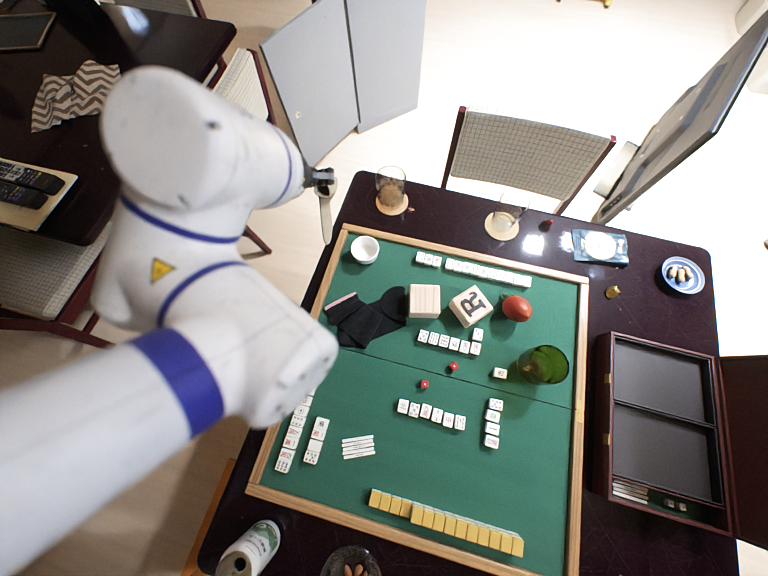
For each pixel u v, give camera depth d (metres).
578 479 0.574
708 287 0.731
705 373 0.626
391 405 0.633
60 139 0.920
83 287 1.098
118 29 1.106
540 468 0.590
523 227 0.794
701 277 0.721
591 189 1.534
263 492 0.571
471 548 0.547
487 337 0.681
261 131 0.274
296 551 0.556
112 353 0.183
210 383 0.202
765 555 1.007
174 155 0.216
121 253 0.251
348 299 0.710
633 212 1.483
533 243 0.777
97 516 1.066
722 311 1.303
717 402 0.596
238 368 0.217
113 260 0.255
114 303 0.266
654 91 1.775
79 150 0.904
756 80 1.726
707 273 0.744
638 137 1.652
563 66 1.859
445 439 0.609
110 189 0.852
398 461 0.596
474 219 0.804
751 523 0.510
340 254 0.756
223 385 0.209
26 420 0.142
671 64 1.855
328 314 0.698
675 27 1.979
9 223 0.794
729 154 1.604
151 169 0.220
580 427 0.606
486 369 0.657
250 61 0.949
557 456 0.597
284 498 0.567
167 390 0.182
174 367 0.189
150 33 1.096
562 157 0.877
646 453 0.583
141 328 0.279
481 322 0.694
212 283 0.245
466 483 0.582
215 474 1.107
